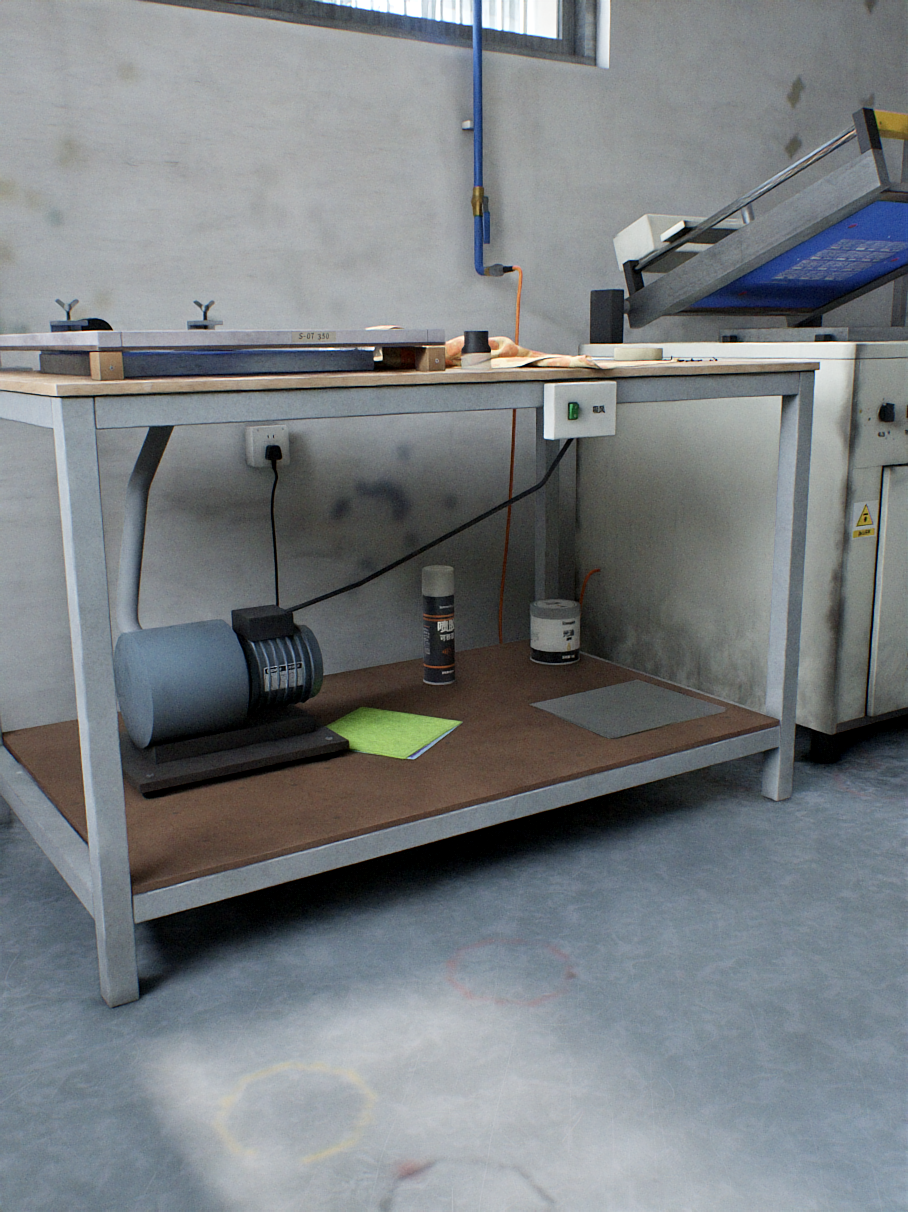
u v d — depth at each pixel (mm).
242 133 2482
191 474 2556
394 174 2688
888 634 2332
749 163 3265
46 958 1666
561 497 3119
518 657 2602
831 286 2806
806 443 2061
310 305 2635
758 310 2889
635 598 2749
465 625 3024
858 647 2313
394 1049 1443
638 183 3069
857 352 2157
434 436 2872
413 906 1806
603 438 2771
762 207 3321
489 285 2879
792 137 3334
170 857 1611
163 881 1547
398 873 1918
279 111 2516
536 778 1885
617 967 1624
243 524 2643
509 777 1891
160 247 2432
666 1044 1446
